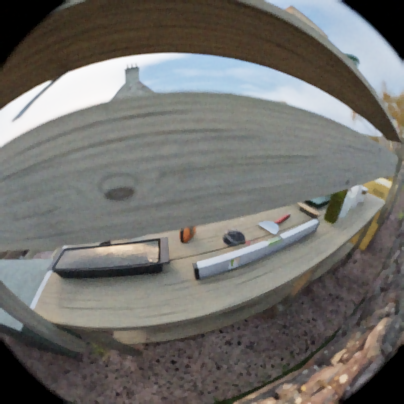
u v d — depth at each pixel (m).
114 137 0.106
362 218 0.581
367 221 0.547
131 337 0.581
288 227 0.613
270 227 0.601
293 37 0.106
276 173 0.170
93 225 0.133
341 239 0.478
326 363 0.292
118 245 0.483
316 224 0.529
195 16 0.090
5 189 0.075
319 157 0.182
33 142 0.076
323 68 0.162
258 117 0.132
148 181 0.132
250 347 0.680
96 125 0.096
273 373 0.471
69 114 0.082
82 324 0.233
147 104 0.102
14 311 0.100
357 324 0.427
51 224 0.115
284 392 0.237
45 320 0.179
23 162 0.078
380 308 0.300
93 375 0.384
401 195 2.511
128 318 0.283
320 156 0.182
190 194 0.151
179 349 0.699
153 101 0.102
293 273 0.389
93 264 0.377
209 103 0.115
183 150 0.129
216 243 0.560
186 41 0.147
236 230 0.574
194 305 0.333
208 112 0.119
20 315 0.111
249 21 0.094
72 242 0.133
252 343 0.704
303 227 0.506
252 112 0.128
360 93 0.190
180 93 0.105
